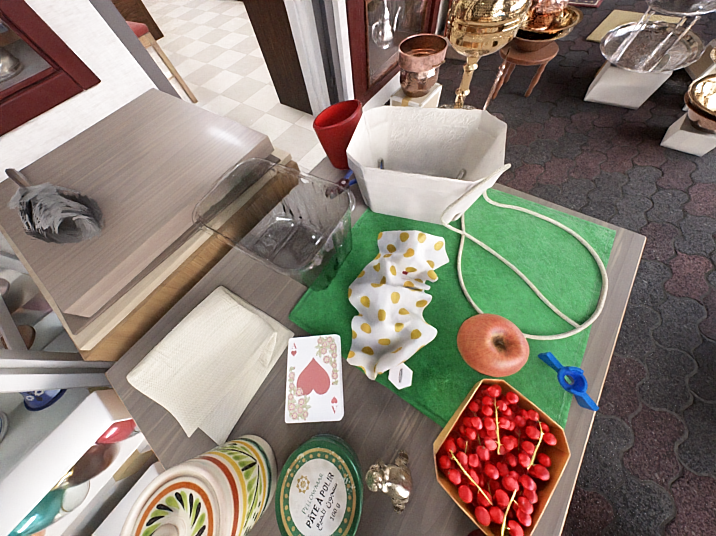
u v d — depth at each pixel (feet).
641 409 2.386
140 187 1.237
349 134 1.130
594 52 5.166
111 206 1.195
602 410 2.412
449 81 5.332
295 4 3.370
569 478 0.692
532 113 4.530
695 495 2.082
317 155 4.721
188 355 0.941
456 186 0.814
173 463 0.826
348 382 0.875
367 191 1.021
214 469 0.562
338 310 0.994
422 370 0.855
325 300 1.021
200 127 1.430
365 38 3.869
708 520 2.011
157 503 0.532
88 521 1.049
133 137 1.467
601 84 4.227
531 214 1.095
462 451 0.712
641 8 5.730
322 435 0.779
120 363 1.013
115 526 0.944
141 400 0.934
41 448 0.908
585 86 4.698
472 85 5.165
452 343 0.884
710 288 2.809
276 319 1.019
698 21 5.210
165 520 0.518
